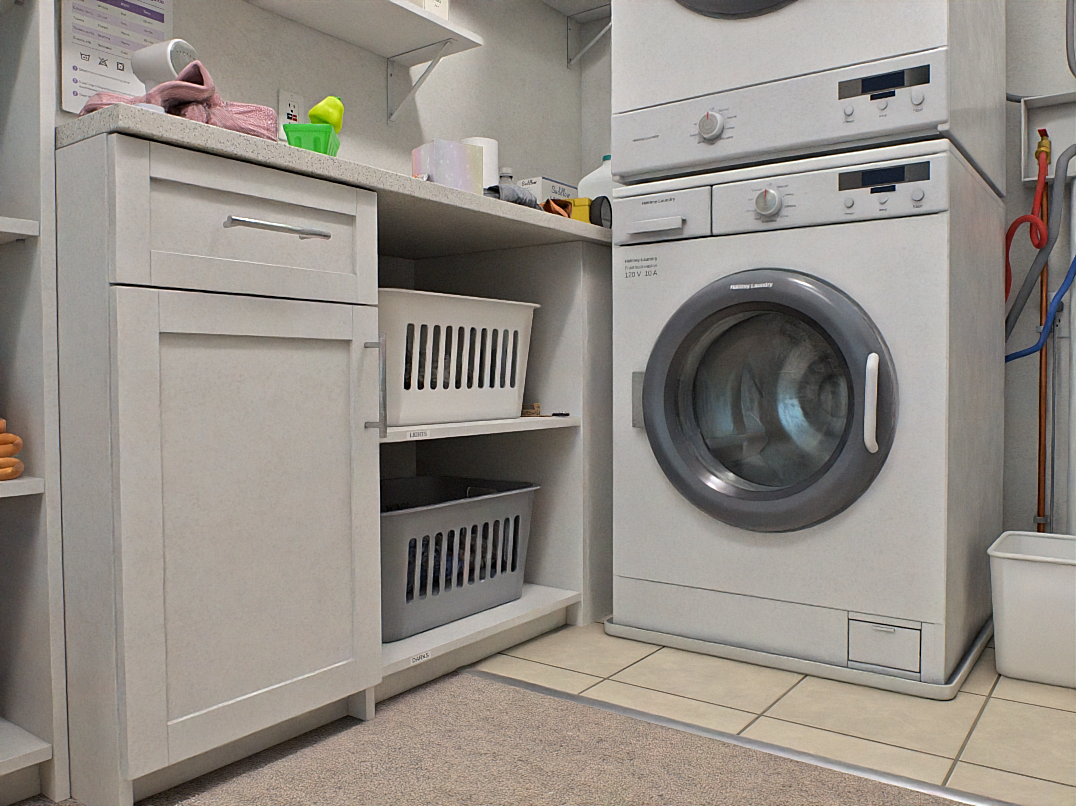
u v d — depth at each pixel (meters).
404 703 1.491
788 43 1.629
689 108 1.749
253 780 1.202
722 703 1.483
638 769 1.235
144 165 1.068
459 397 1.706
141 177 1.065
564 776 1.215
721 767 1.239
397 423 1.574
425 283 2.205
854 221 1.572
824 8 1.587
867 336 1.524
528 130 2.641
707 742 1.325
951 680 1.570
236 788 1.178
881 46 1.529
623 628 1.852
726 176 1.710
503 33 2.534
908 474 1.523
